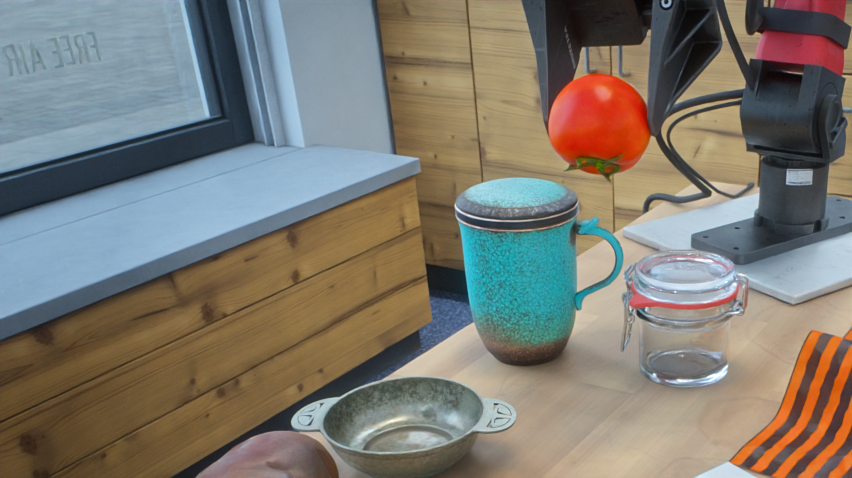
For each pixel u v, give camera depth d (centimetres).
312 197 198.9
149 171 222.2
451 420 62.9
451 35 235.8
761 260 87.9
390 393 63.1
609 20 58.3
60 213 189.6
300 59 225.5
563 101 53.5
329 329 212.8
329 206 202.7
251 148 231.8
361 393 62.1
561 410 66.0
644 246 93.6
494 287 67.1
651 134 54.7
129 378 170.7
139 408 173.9
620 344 74.9
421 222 266.6
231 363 190.4
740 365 71.9
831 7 82.1
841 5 84.0
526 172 245.0
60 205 193.9
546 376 70.3
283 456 49.7
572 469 59.6
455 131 248.2
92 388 164.7
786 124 84.2
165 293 173.3
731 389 68.6
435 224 264.9
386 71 248.4
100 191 202.0
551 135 54.5
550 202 65.4
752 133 86.6
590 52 222.9
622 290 84.2
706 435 63.2
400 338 235.6
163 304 173.5
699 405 66.6
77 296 157.2
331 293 210.8
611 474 59.2
